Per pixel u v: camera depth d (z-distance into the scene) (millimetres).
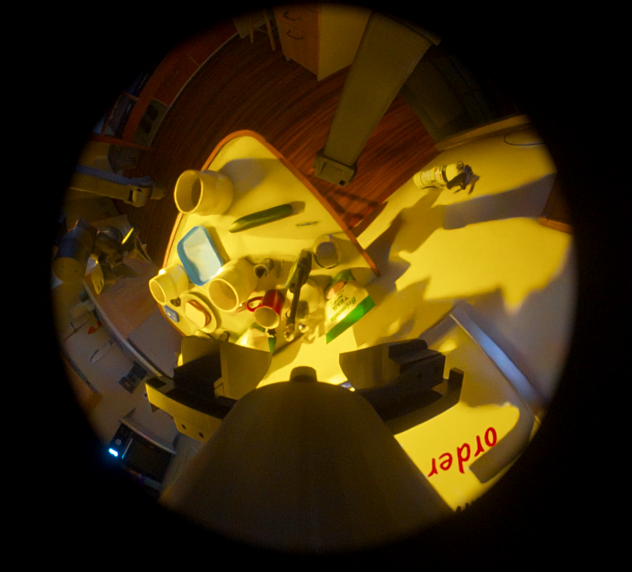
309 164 861
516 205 115
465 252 217
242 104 589
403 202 639
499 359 74
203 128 635
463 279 195
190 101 460
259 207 343
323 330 452
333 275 429
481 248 183
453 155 494
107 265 96
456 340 144
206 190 225
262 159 287
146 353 633
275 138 761
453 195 340
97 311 372
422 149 735
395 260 411
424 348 62
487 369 83
